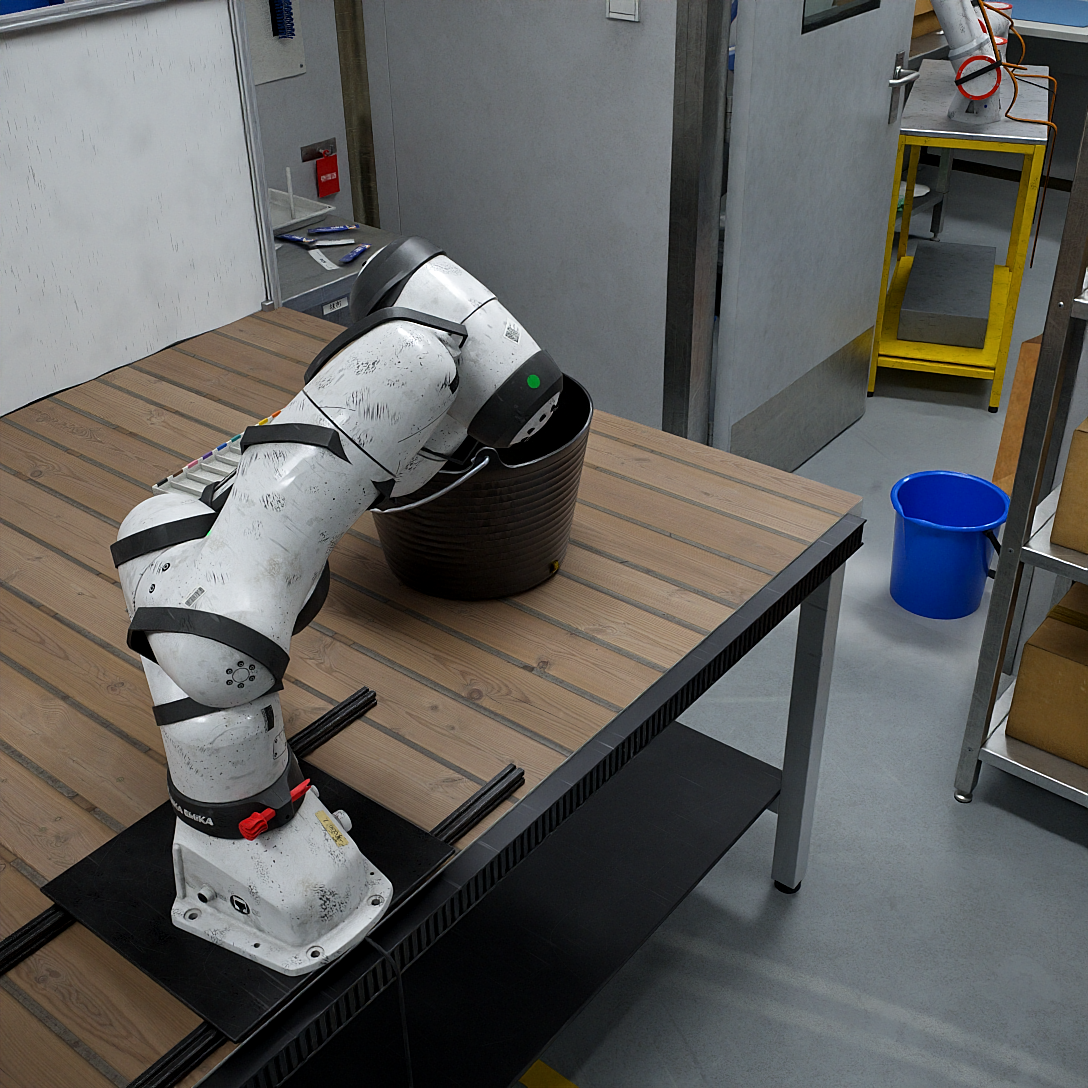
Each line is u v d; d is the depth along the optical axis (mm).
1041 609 2810
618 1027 2160
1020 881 2414
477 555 1704
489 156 3283
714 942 2306
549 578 1815
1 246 2168
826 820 2555
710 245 3030
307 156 3432
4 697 1610
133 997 1229
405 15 3265
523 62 3089
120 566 1164
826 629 2075
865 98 3323
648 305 3156
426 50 3269
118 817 1432
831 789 2629
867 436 3896
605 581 1807
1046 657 2399
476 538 1685
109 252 2331
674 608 1750
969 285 4225
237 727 1177
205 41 2344
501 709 1578
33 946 1272
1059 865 2446
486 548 1698
